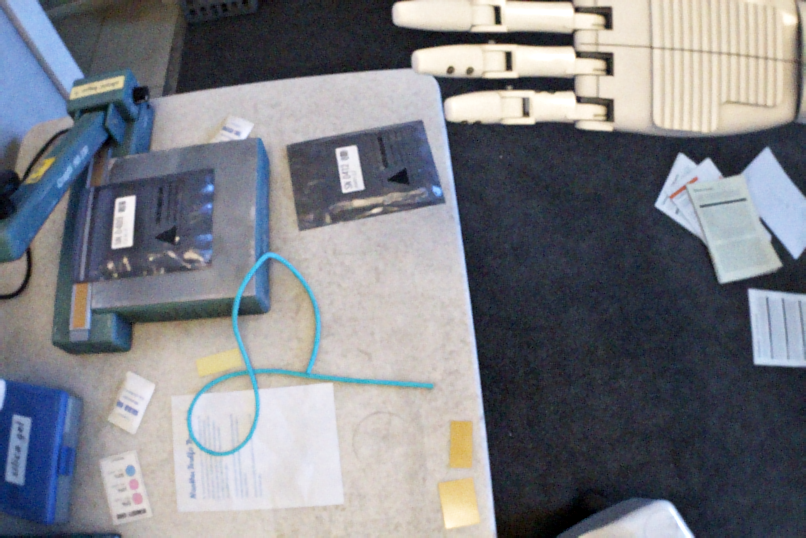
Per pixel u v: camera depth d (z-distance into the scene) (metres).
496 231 1.488
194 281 0.591
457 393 0.615
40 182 0.485
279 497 0.578
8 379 0.615
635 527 0.894
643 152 1.573
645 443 1.307
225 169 0.635
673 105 0.216
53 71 0.845
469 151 1.567
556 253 1.469
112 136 0.634
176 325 0.639
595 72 0.235
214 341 0.633
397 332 0.637
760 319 1.406
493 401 1.347
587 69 0.236
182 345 0.632
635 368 1.369
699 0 0.195
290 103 0.737
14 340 0.632
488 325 1.408
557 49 0.235
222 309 0.606
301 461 0.590
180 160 0.640
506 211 1.507
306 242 0.671
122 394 0.607
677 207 1.511
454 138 1.581
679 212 1.506
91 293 0.588
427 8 0.217
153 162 0.640
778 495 1.247
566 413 1.336
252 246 0.604
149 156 0.643
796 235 1.490
